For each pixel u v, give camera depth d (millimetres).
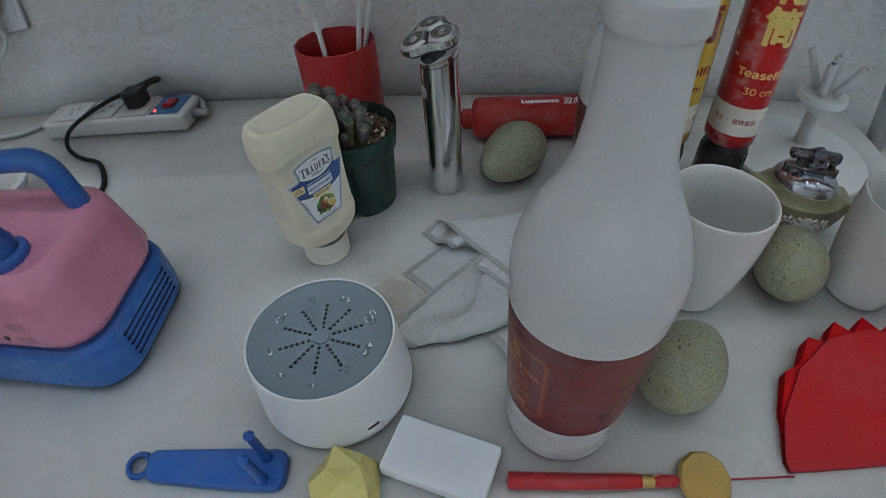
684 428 332
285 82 660
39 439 333
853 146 563
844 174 506
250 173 551
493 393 356
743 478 300
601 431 288
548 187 203
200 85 664
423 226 481
